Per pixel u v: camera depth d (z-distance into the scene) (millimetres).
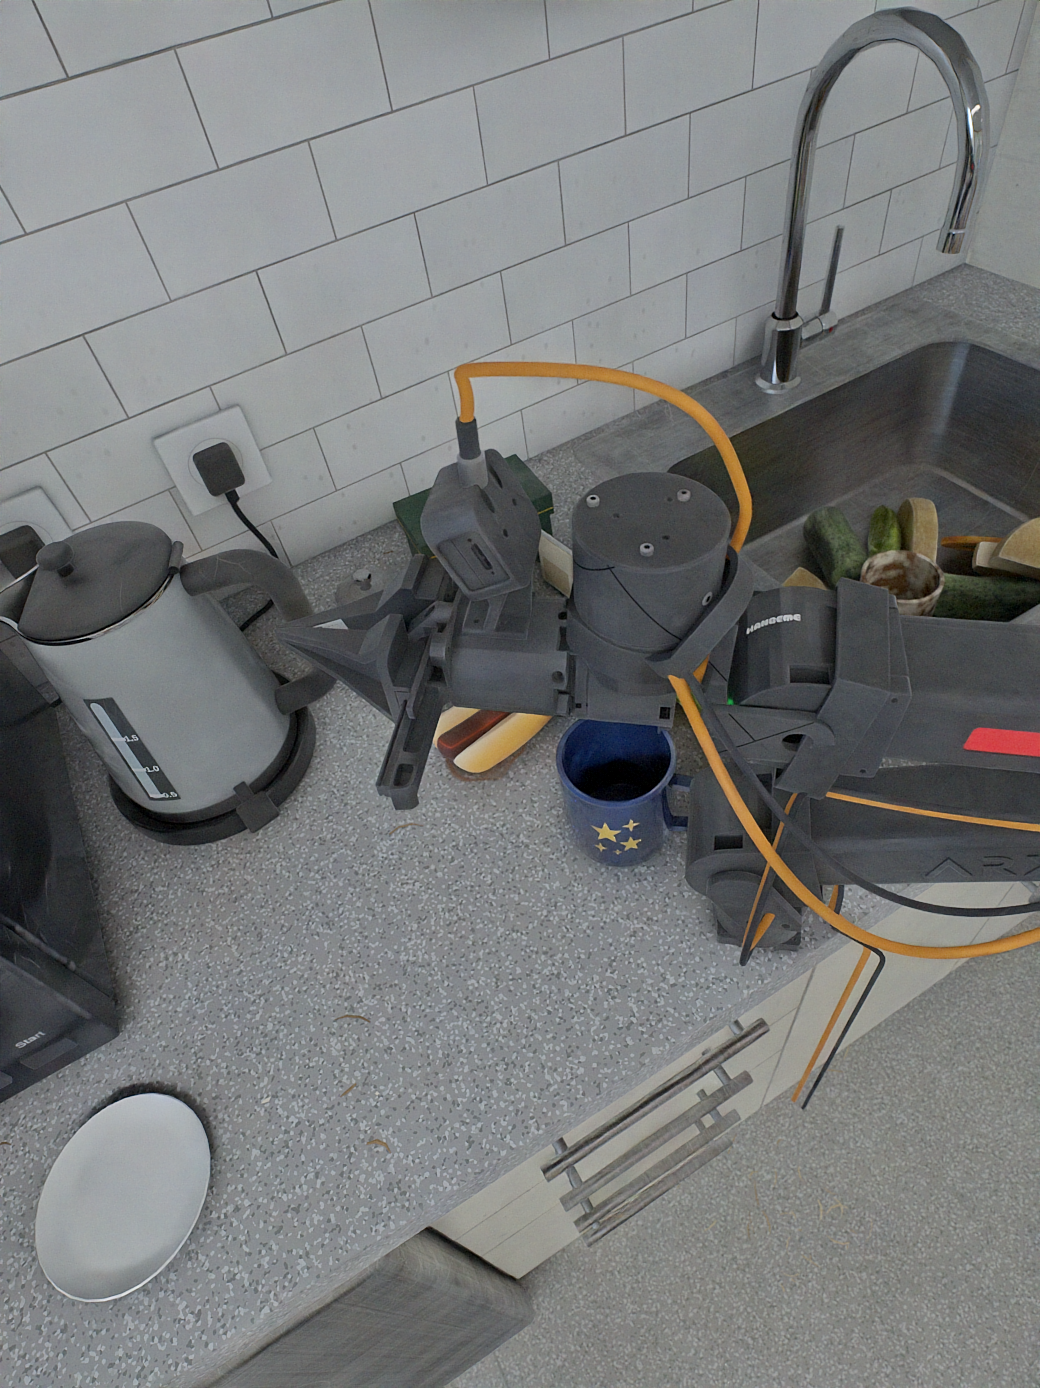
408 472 869
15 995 471
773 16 745
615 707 366
